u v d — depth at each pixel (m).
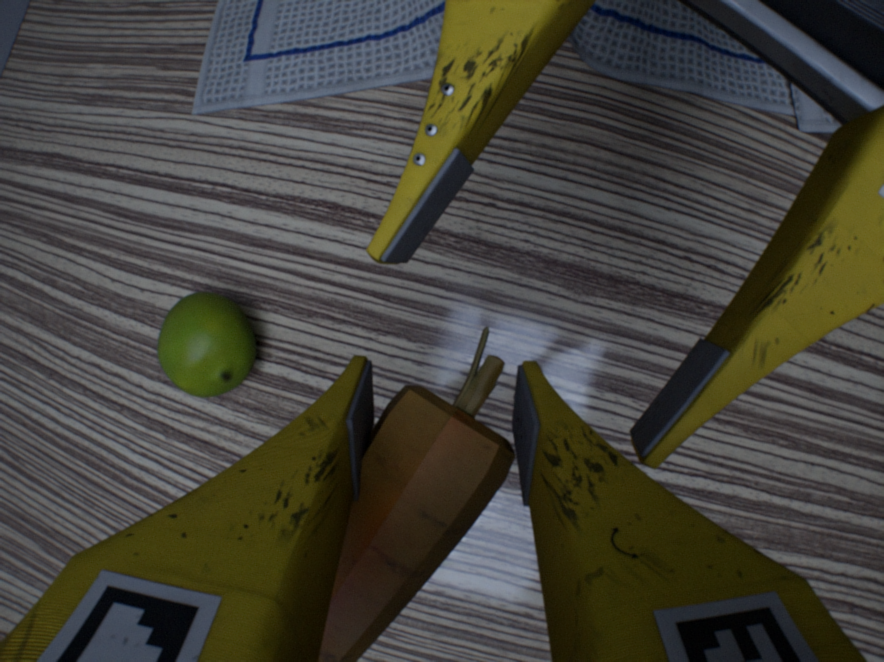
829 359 0.313
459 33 0.098
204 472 0.353
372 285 0.351
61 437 0.370
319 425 0.093
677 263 0.331
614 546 0.064
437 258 0.348
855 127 0.090
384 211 0.355
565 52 0.352
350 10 0.369
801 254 0.088
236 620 0.050
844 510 0.301
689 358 0.112
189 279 0.366
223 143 0.373
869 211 0.081
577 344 0.334
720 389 0.094
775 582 0.054
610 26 0.318
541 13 0.094
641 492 0.075
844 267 0.084
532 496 0.100
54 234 0.387
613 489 0.076
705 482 0.317
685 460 0.320
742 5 0.091
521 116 0.351
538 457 0.096
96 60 0.401
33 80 0.410
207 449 0.354
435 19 0.332
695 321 0.327
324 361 0.350
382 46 0.363
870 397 0.306
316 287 0.355
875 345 0.309
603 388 0.330
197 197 0.371
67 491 0.365
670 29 0.331
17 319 0.385
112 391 0.366
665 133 0.339
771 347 0.091
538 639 0.318
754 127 0.332
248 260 0.362
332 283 0.354
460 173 0.114
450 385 0.340
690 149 0.336
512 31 0.095
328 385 0.348
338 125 0.364
